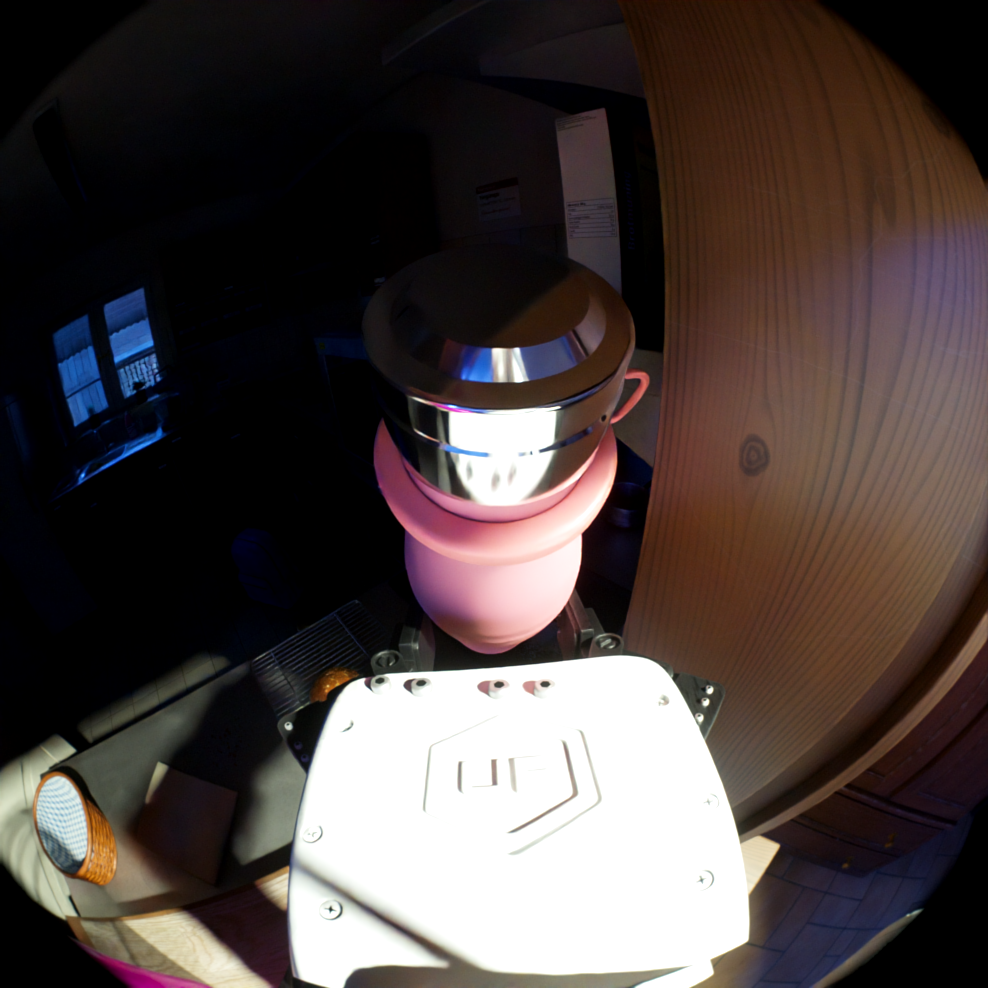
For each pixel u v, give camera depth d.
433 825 0.060
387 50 0.197
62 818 0.196
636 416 0.346
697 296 0.121
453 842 0.056
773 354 0.109
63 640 1.589
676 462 0.161
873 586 0.101
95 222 1.103
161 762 0.437
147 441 2.026
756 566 0.146
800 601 0.132
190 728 0.524
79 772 0.337
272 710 0.567
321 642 0.726
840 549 0.111
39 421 1.550
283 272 1.668
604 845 0.051
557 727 0.086
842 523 0.108
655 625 0.207
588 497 0.082
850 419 0.094
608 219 0.280
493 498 0.068
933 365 0.058
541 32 0.165
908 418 0.074
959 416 0.053
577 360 0.052
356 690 0.103
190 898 0.224
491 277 0.056
